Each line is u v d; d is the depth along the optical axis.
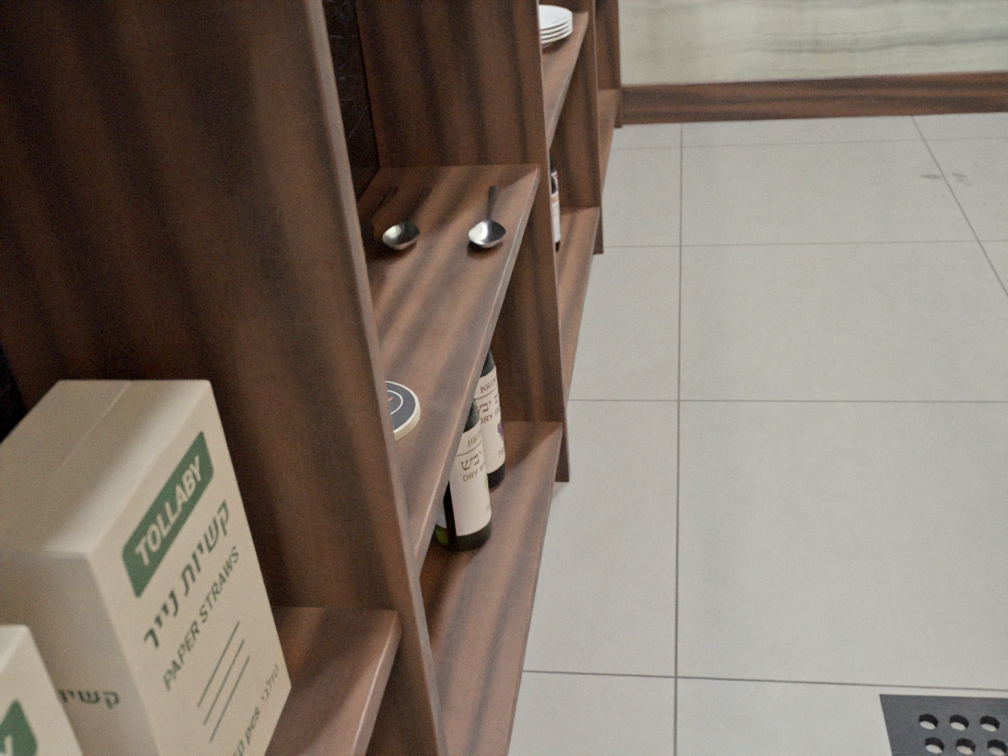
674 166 2.686
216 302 0.589
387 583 0.683
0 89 0.538
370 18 1.291
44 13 0.515
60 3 0.511
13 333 0.616
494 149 1.358
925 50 2.791
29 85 0.535
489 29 1.281
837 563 1.428
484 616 1.237
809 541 1.469
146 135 0.542
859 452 1.630
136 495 0.463
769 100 2.891
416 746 0.763
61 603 0.441
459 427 0.880
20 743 0.386
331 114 0.531
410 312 1.044
